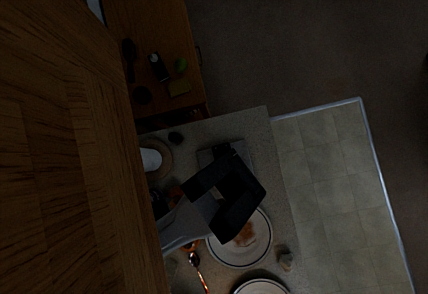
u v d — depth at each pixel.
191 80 0.839
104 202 0.132
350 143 1.551
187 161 0.698
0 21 0.094
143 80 0.850
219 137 0.695
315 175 1.558
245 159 0.673
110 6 0.867
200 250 0.687
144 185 0.196
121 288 0.130
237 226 0.223
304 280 0.665
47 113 0.108
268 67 1.603
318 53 1.586
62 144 0.115
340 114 1.562
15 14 0.100
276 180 0.680
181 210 0.234
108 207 0.134
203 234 0.230
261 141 0.687
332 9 1.590
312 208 1.552
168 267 0.691
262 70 1.605
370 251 1.521
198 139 0.698
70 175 0.115
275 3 1.616
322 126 1.566
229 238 0.217
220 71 1.623
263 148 0.686
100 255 0.125
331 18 1.588
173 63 0.845
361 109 1.553
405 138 1.532
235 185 0.268
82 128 0.131
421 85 1.538
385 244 1.517
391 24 1.563
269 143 0.685
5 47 0.099
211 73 1.627
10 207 0.078
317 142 1.565
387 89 1.550
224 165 0.258
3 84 0.089
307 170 1.563
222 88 1.618
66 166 0.114
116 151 0.159
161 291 0.181
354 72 1.566
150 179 0.683
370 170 1.538
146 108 0.845
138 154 0.198
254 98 1.602
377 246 1.519
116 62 0.196
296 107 1.582
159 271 0.186
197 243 0.661
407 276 1.503
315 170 1.559
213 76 1.625
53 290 0.087
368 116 1.551
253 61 1.611
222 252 0.669
